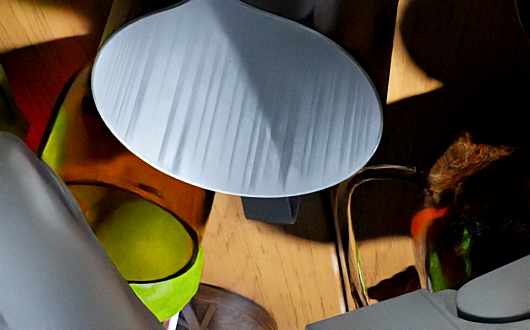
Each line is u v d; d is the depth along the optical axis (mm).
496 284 153
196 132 378
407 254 591
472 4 437
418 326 146
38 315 127
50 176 158
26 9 482
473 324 144
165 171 363
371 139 342
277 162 373
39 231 140
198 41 398
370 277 616
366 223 573
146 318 133
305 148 372
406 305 153
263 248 609
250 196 367
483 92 478
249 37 409
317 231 587
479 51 458
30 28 492
